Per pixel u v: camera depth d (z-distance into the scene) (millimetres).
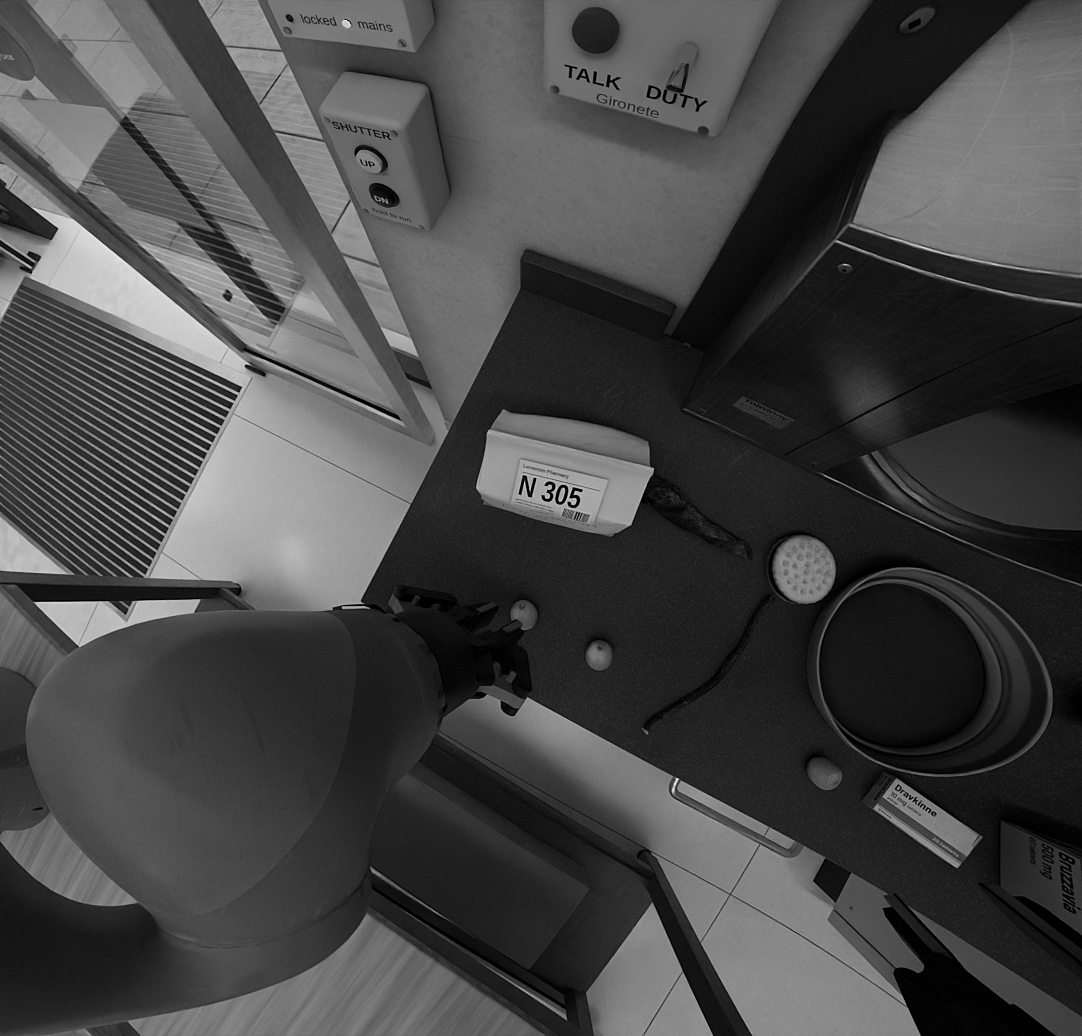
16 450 1983
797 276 271
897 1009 985
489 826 1087
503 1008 491
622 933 1044
